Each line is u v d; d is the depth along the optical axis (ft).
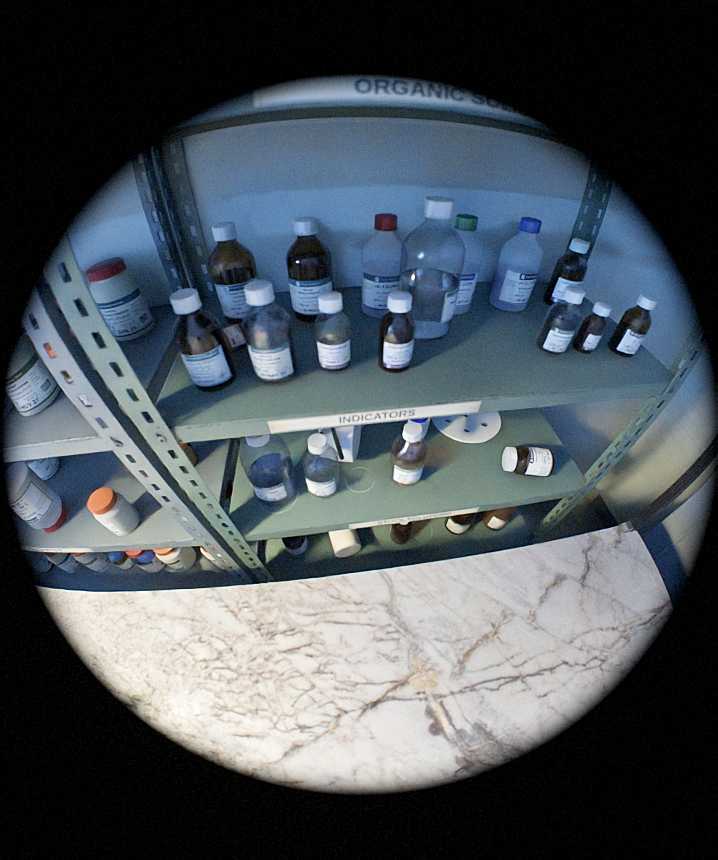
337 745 1.272
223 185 1.651
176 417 1.344
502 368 1.574
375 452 2.626
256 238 1.911
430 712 1.366
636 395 1.573
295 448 2.656
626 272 2.358
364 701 1.405
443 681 1.458
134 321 1.731
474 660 1.518
